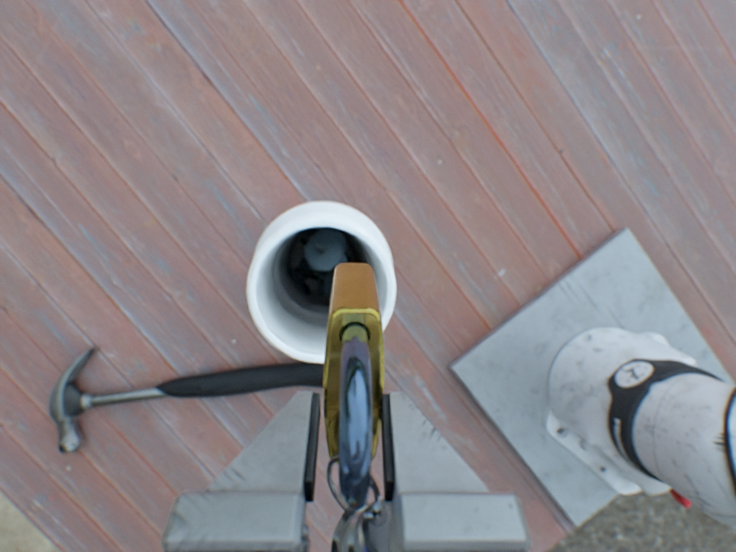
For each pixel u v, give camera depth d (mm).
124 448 566
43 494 563
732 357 625
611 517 1523
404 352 585
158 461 571
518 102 565
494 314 590
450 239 575
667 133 586
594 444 511
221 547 91
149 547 581
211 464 578
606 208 589
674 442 399
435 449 113
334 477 593
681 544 1557
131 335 553
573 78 568
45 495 563
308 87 542
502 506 98
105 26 516
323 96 544
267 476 105
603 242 589
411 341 584
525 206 579
